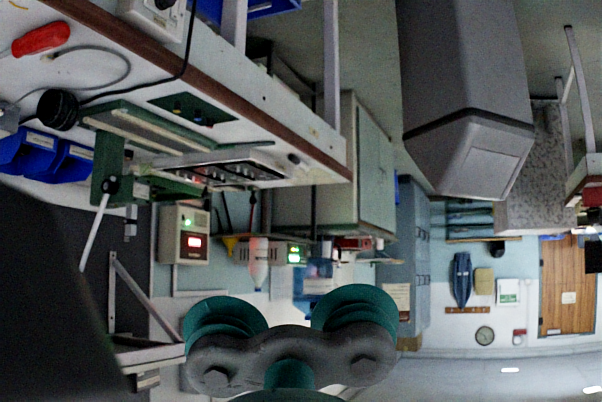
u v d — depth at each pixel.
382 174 3.245
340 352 0.146
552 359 5.395
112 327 1.674
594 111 2.902
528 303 5.857
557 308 5.678
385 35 2.165
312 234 2.639
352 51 2.351
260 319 0.169
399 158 4.547
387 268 5.194
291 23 2.082
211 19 1.582
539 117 2.912
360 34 2.168
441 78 1.546
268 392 0.104
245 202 2.672
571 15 1.746
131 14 0.567
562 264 5.739
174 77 0.676
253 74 0.928
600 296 5.419
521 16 1.854
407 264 5.108
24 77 0.647
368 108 3.190
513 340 5.836
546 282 5.802
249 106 0.883
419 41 1.664
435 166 1.557
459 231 6.282
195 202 2.209
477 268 6.238
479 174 1.546
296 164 1.166
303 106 1.161
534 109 2.915
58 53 0.574
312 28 2.126
